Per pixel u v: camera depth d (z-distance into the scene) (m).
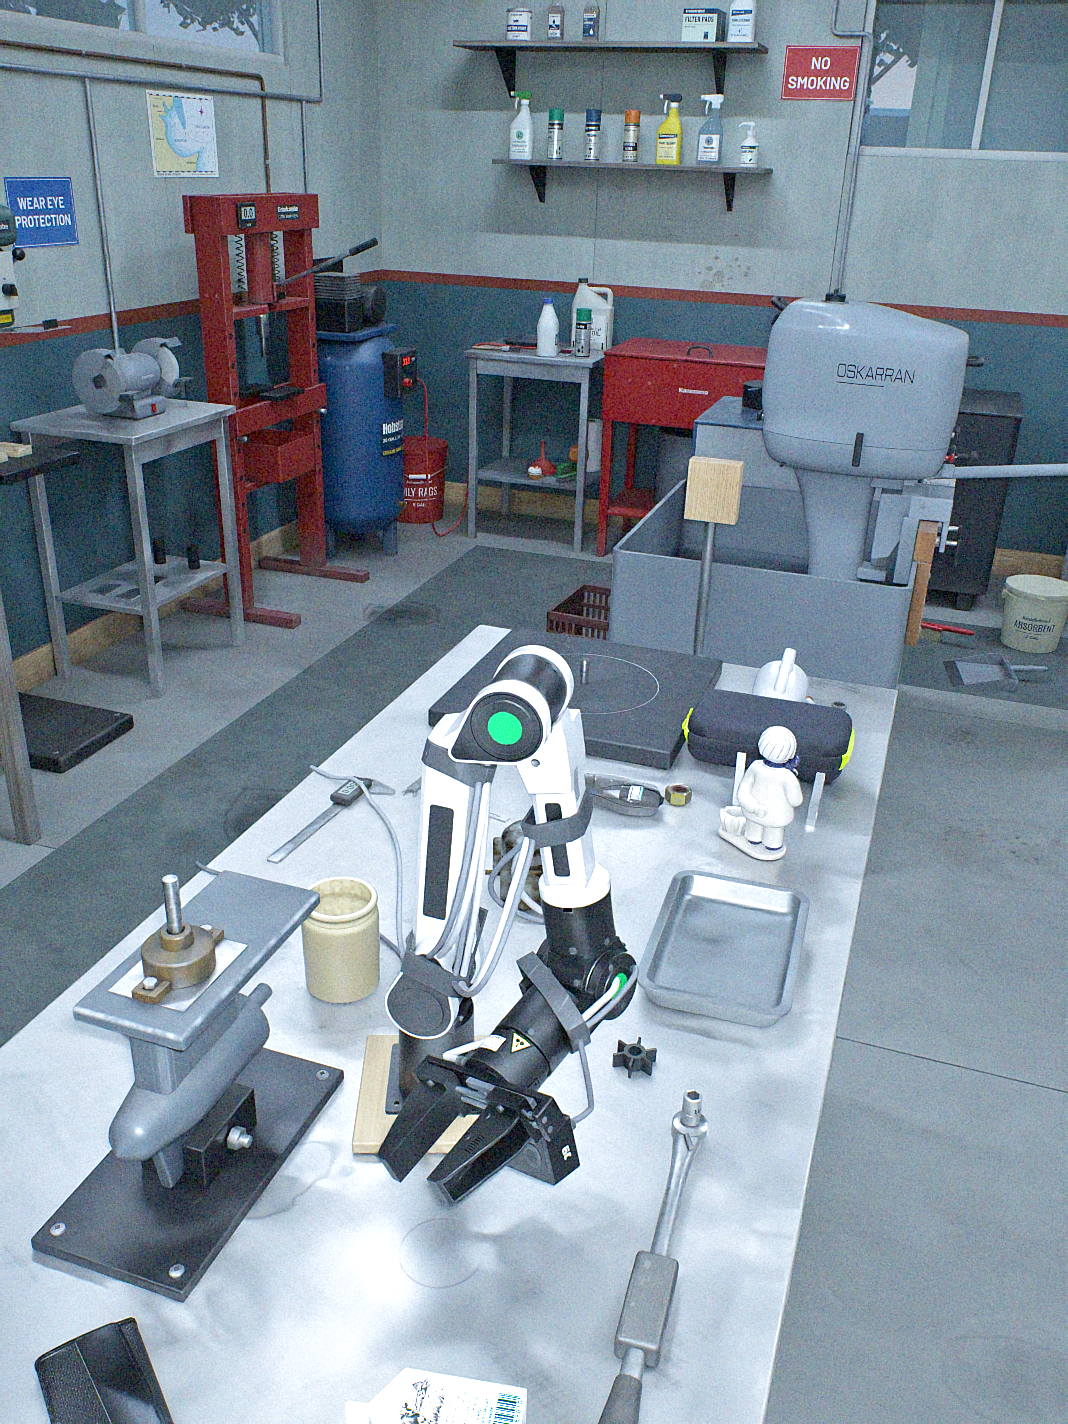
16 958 2.650
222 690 3.987
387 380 4.965
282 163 4.848
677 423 5.086
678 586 2.917
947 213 4.922
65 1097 1.091
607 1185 1.018
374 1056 1.134
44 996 2.535
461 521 5.909
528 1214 0.987
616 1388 0.829
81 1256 0.922
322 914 1.181
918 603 2.970
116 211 3.969
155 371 3.794
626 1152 1.052
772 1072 1.151
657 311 5.461
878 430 2.871
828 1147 2.217
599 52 5.118
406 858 1.478
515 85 5.282
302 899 1.040
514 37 5.034
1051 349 4.991
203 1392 0.837
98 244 3.914
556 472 5.641
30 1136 1.047
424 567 5.236
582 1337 0.886
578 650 2.040
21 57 3.480
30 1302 0.898
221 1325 0.885
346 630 4.521
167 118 4.129
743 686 1.998
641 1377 0.843
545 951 1.005
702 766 1.729
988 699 4.125
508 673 0.899
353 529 5.220
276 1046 1.162
